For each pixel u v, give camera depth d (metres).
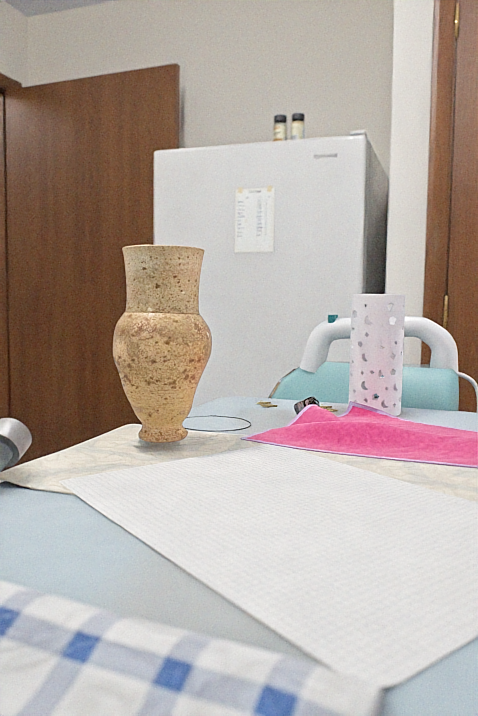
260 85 2.542
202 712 0.175
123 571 0.294
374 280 2.082
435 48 1.634
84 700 0.183
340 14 2.407
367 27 2.376
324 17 2.429
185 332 0.501
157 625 0.217
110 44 2.764
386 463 0.497
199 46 2.619
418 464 0.495
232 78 2.581
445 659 0.223
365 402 0.709
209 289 1.957
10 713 0.180
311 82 2.469
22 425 0.434
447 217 1.675
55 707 0.181
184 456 0.510
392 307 0.695
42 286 2.787
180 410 0.522
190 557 0.309
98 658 0.196
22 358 2.866
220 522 0.359
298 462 0.494
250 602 0.263
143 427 0.534
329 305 1.829
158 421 0.521
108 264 2.644
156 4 2.671
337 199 1.794
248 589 0.275
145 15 2.693
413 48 1.668
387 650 0.227
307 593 0.272
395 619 0.250
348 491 0.419
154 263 0.498
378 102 2.387
